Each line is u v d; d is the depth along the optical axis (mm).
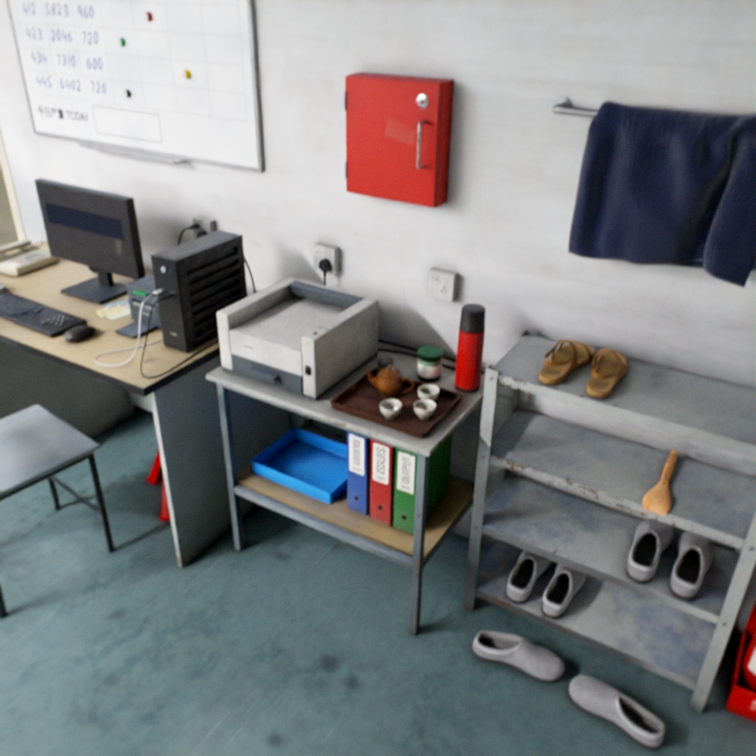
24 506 2763
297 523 2699
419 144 1955
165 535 2631
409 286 2318
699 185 1632
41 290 2711
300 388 2086
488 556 2415
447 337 2323
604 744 1932
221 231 2371
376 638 2232
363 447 2162
